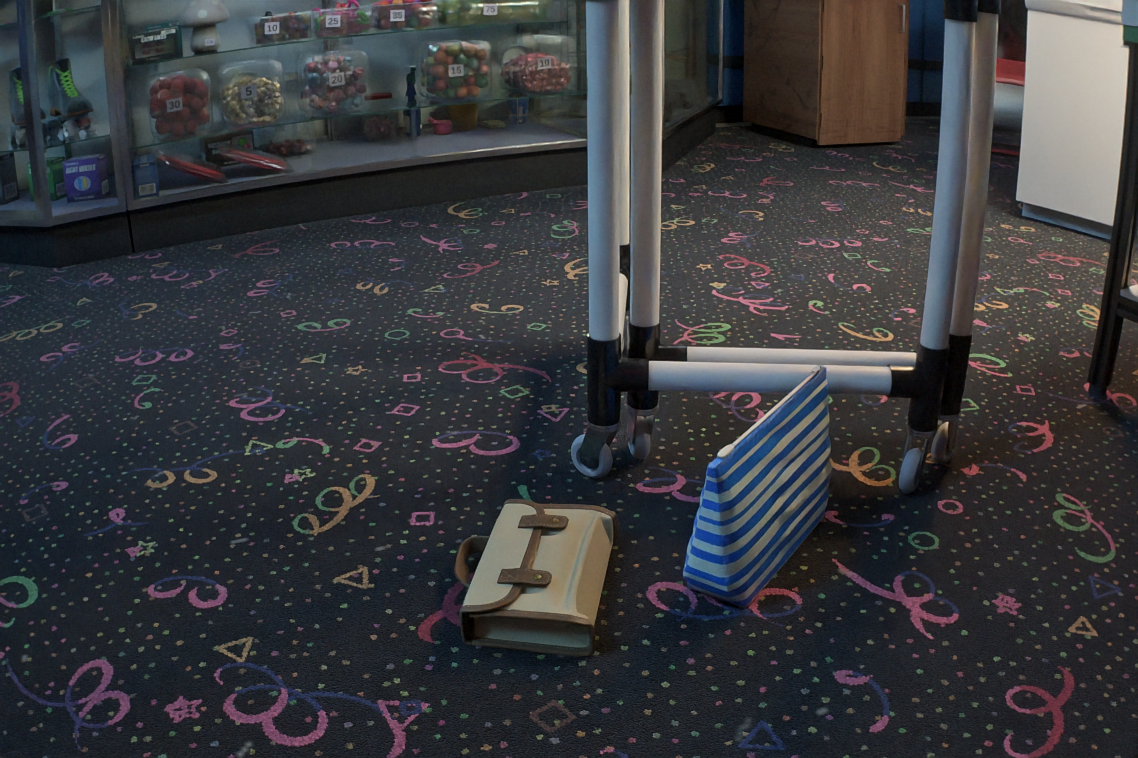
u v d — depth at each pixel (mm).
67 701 955
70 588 1163
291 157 3155
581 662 1067
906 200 3176
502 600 1082
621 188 1736
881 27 3935
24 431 1604
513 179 3207
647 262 1349
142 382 1812
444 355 1915
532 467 1493
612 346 1343
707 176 3466
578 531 1232
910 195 3252
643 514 1362
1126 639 1023
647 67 1236
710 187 3294
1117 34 2479
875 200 3159
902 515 1334
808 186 3336
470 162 3116
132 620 1111
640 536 1310
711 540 1096
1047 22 2661
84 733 910
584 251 2570
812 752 915
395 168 3011
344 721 969
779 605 1155
